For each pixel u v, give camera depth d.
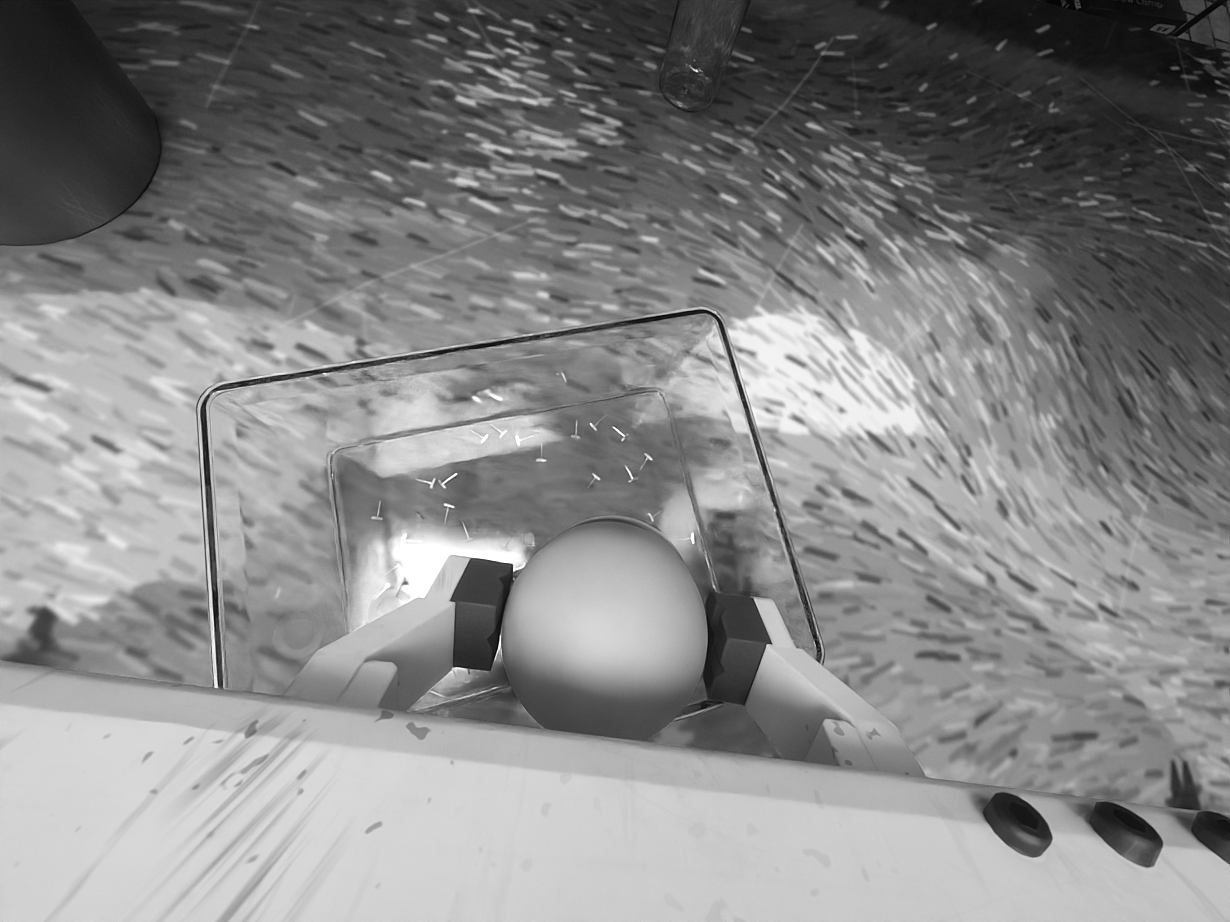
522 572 0.101
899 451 0.390
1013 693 0.355
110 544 0.303
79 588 0.295
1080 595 0.381
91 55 0.299
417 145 0.398
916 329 0.419
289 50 0.404
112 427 0.319
